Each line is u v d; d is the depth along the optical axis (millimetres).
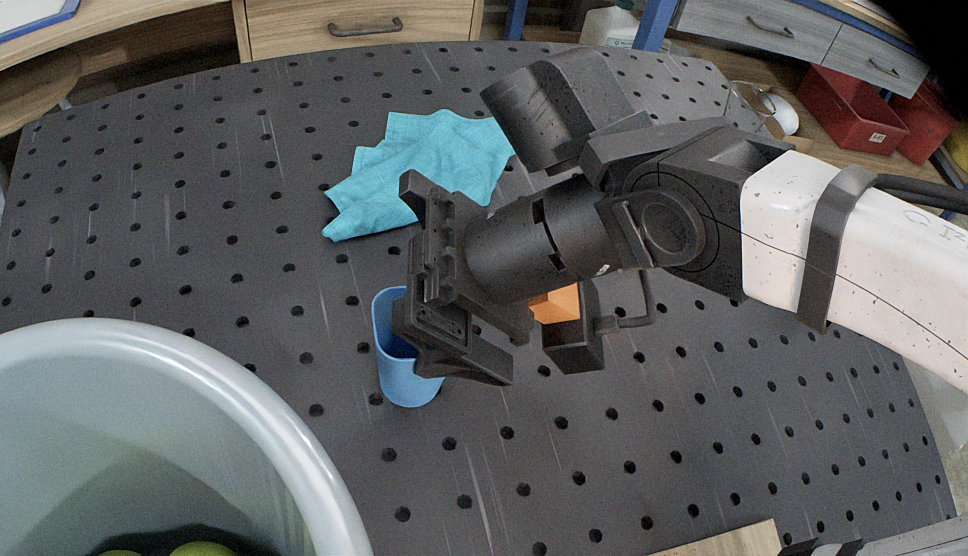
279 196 626
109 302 576
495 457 530
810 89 1412
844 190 166
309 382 549
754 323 581
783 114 1299
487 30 1589
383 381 508
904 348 171
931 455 540
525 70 255
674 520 515
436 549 506
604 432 538
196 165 633
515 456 530
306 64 695
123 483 392
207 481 367
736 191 195
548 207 306
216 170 630
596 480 525
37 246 602
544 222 312
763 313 586
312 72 689
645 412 545
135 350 256
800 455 536
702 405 549
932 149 1355
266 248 594
